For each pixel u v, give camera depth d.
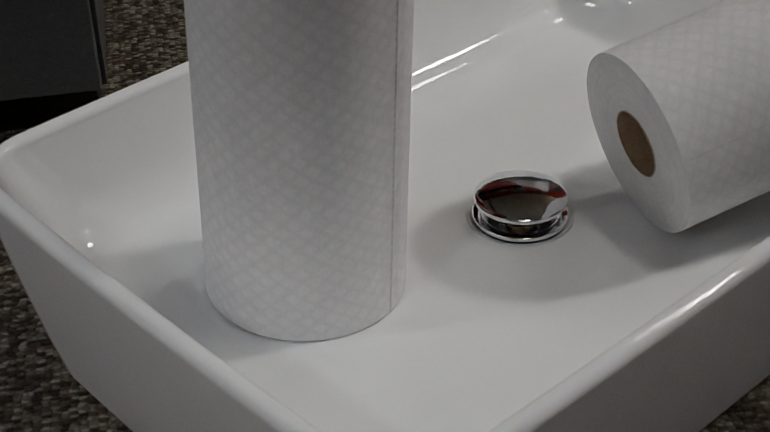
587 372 0.651
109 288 0.715
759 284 0.734
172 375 0.697
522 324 0.814
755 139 0.815
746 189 0.836
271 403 0.638
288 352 0.795
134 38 1.241
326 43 0.690
